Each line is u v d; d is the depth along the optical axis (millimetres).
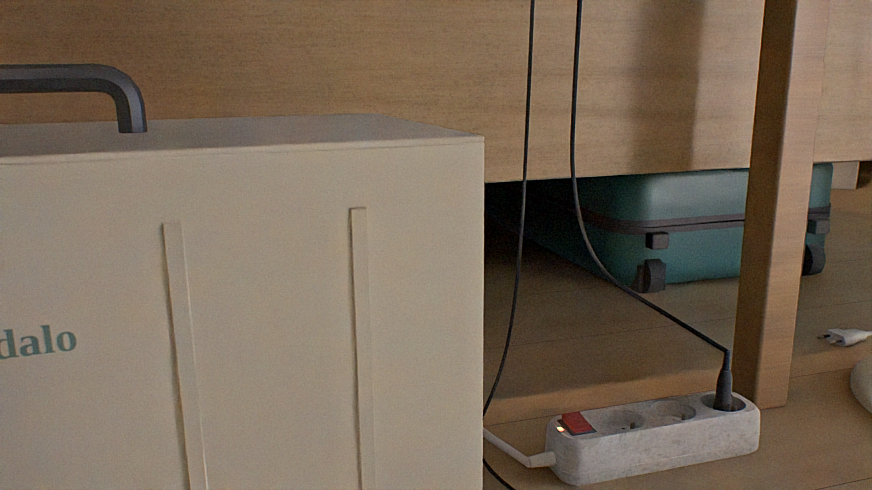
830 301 1106
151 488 333
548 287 1188
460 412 381
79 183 295
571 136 691
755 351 747
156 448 330
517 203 1476
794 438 705
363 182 336
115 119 614
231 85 635
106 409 318
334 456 361
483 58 695
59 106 599
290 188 325
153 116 622
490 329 1002
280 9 632
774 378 755
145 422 325
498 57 700
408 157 340
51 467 316
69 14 587
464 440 385
